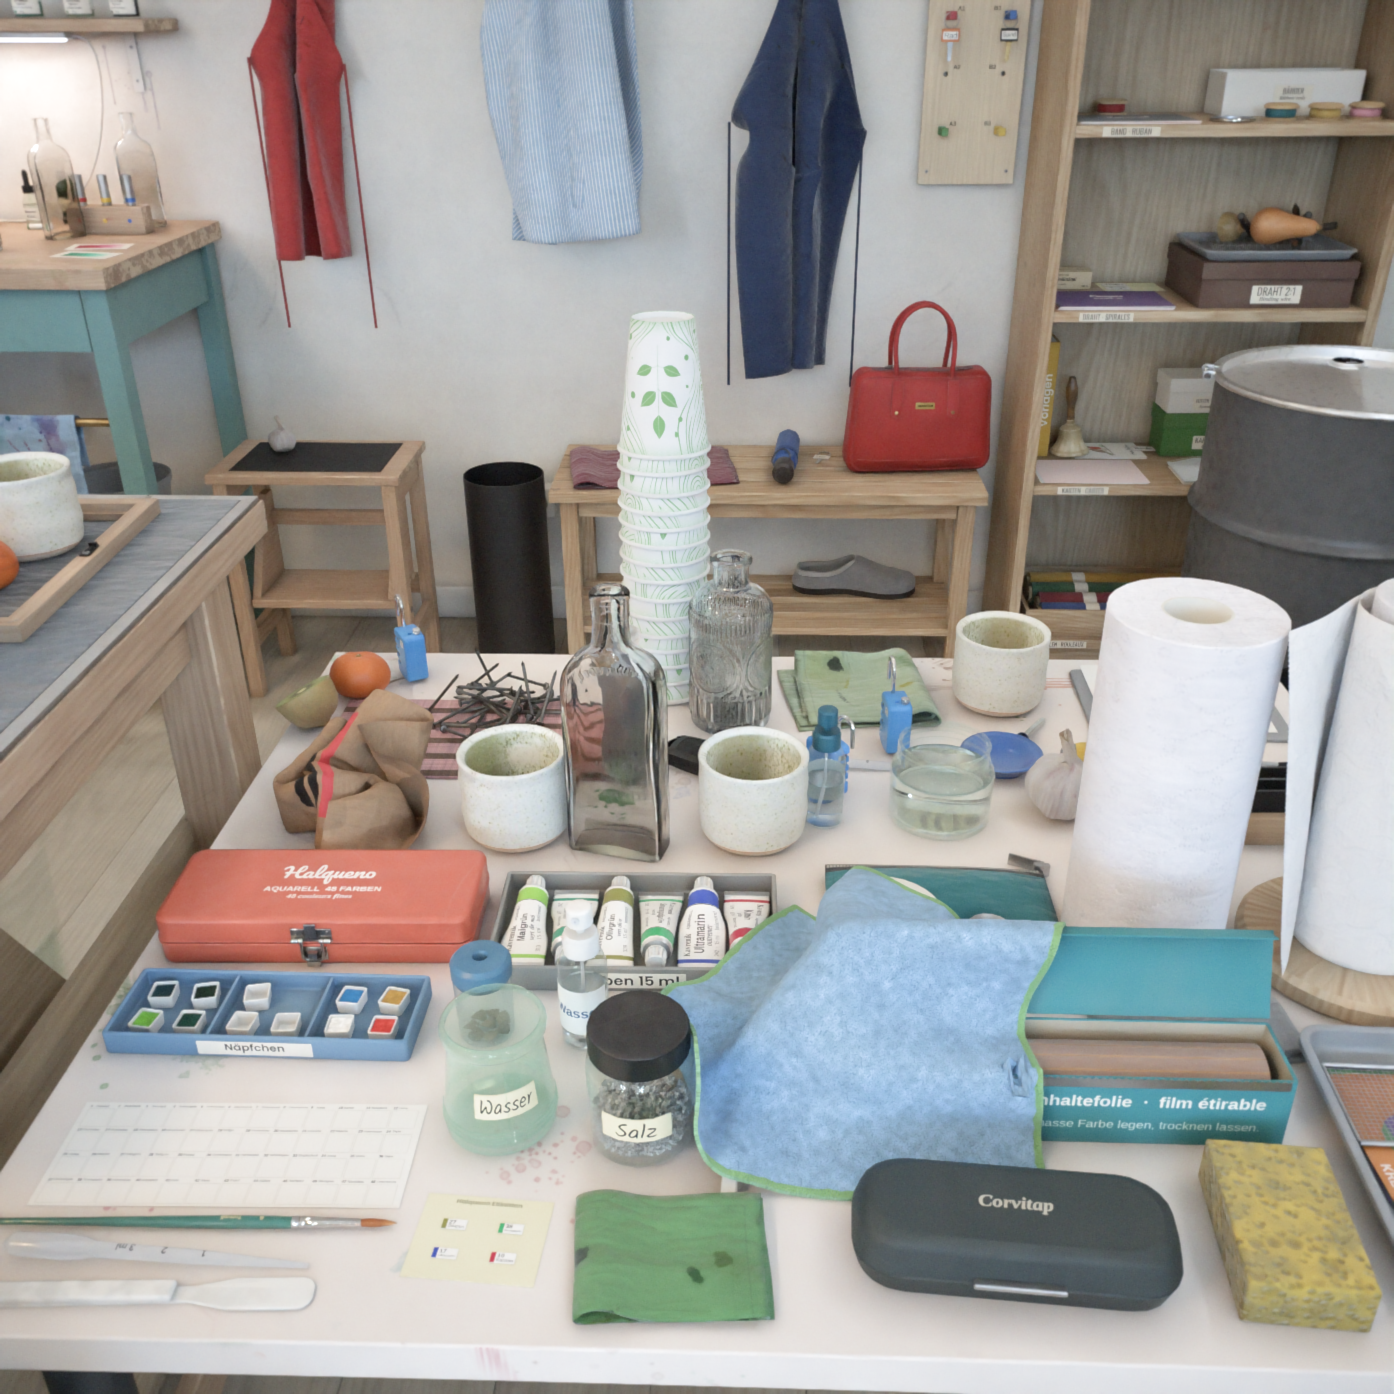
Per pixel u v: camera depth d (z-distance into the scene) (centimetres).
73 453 246.0
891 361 271.3
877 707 117.7
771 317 264.7
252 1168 72.6
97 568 106.2
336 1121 75.6
